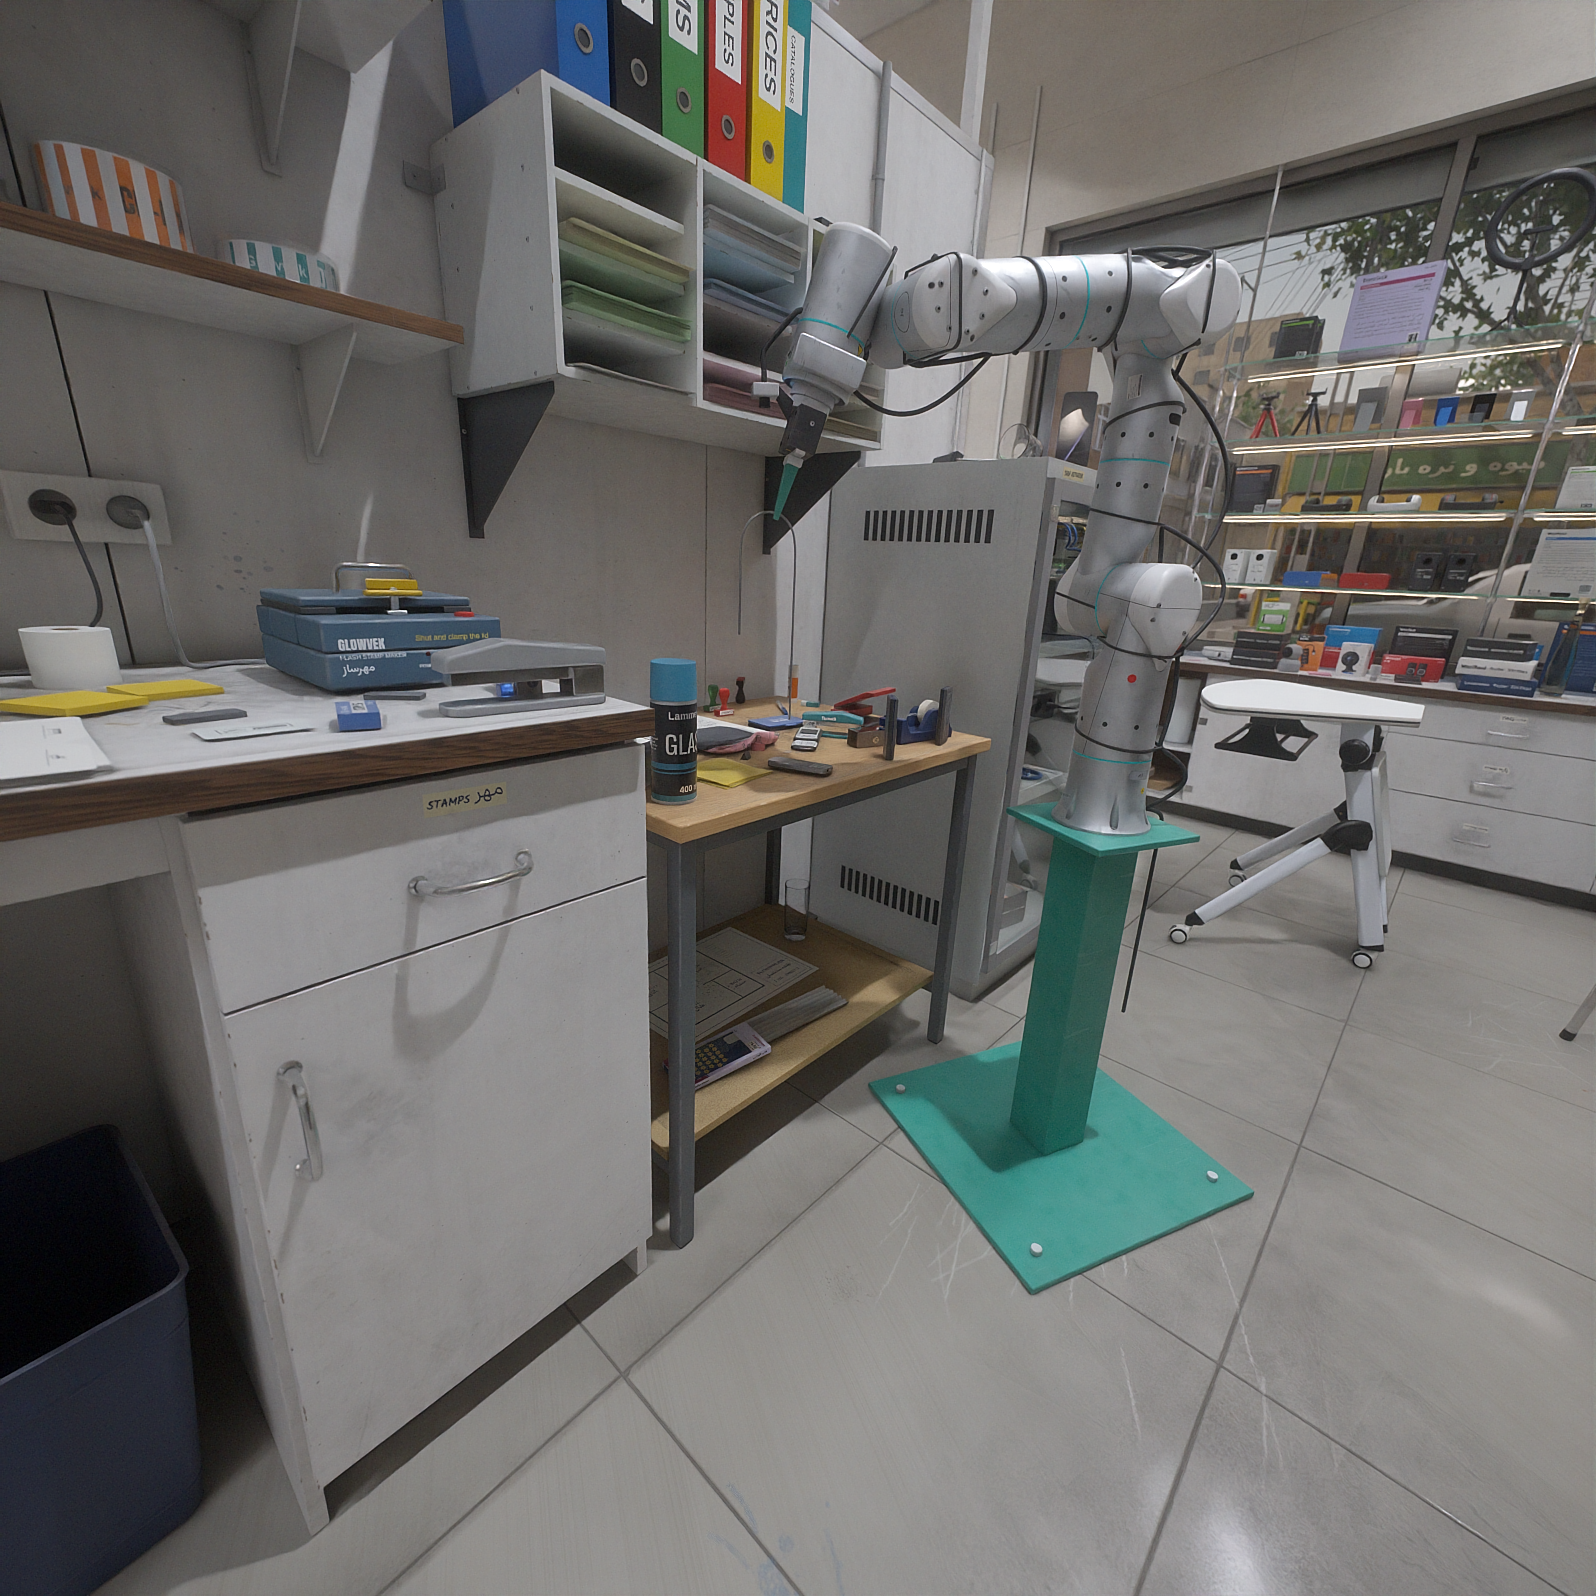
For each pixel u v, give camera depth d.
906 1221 1.300
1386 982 2.170
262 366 1.046
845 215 1.756
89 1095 1.083
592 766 0.873
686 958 1.072
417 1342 0.884
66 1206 0.970
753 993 1.647
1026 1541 0.888
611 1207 1.073
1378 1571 0.883
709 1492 0.918
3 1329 0.944
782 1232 1.268
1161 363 1.125
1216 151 3.383
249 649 1.108
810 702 1.812
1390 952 2.348
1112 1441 0.993
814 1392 1.030
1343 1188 1.425
